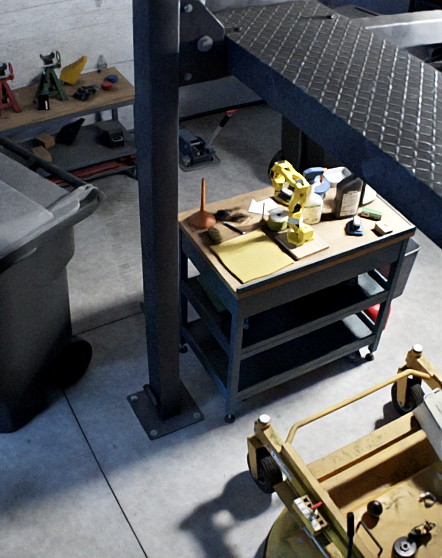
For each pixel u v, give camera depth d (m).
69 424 2.990
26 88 4.051
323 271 2.657
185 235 2.789
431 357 3.378
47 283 2.596
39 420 2.995
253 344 2.736
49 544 2.534
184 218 2.777
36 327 2.678
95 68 4.406
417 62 1.884
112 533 2.594
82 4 4.048
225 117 4.022
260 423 2.558
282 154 4.317
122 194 4.330
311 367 3.094
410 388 2.966
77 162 4.134
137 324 3.479
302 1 2.235
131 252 3.903
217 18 2.061
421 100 1.690
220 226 2.746
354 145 1.569
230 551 2.560
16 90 4.031
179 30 1.837
